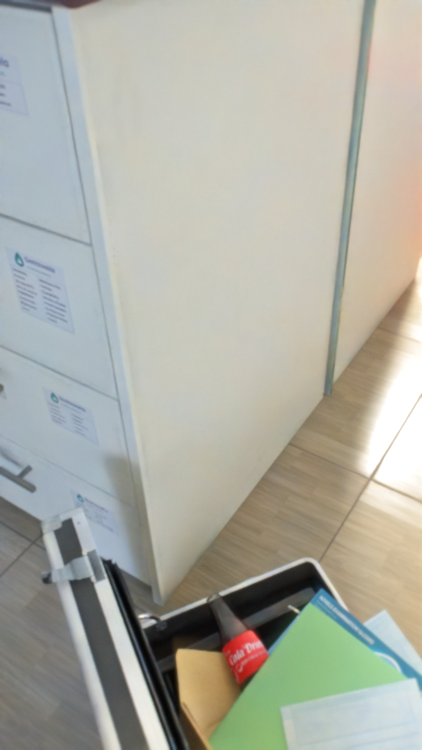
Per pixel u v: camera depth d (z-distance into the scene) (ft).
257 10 2.432
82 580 2.329
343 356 4.899
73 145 1.988
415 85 4.168
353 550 3.869
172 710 2.317
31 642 3.517
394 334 5.335
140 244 2.325
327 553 3.860
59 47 1.802
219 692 3.084
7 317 2.780
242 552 3.883
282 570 3.518
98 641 2.162
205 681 3.098
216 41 2.289
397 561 3.806
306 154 3.194
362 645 2.909
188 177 2.430
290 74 2.798
